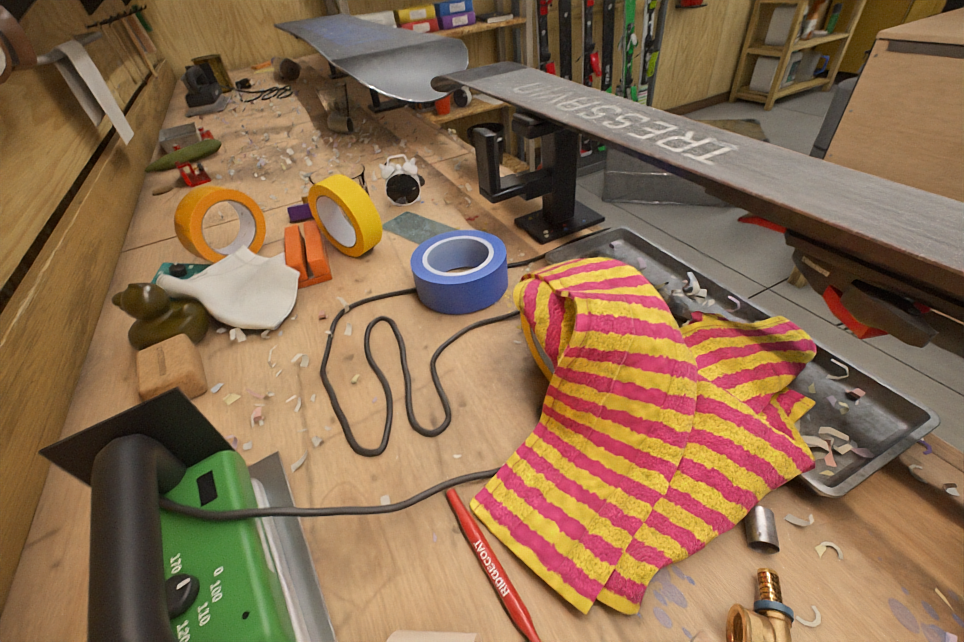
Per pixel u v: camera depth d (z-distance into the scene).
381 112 1.198
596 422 0.324
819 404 0.360
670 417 0.302
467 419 0.387
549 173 0.568
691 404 0.305
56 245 0.540
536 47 2.670
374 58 0.876
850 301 0.280
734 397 0.314
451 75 0.660
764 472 0.285
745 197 0.311
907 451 0.325
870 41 3.467
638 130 0.416
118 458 0.247
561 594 0.266
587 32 2.557
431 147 0.941
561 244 0.592
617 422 0.316
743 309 0.442
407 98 0.826
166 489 0.291
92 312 0.554
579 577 0.269
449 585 0.287
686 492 0.293
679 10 2.994
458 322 0.489
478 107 2.374
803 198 0.291
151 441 0.274
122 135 0.815
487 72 0.652
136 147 0.996
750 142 0.370
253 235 0.642
